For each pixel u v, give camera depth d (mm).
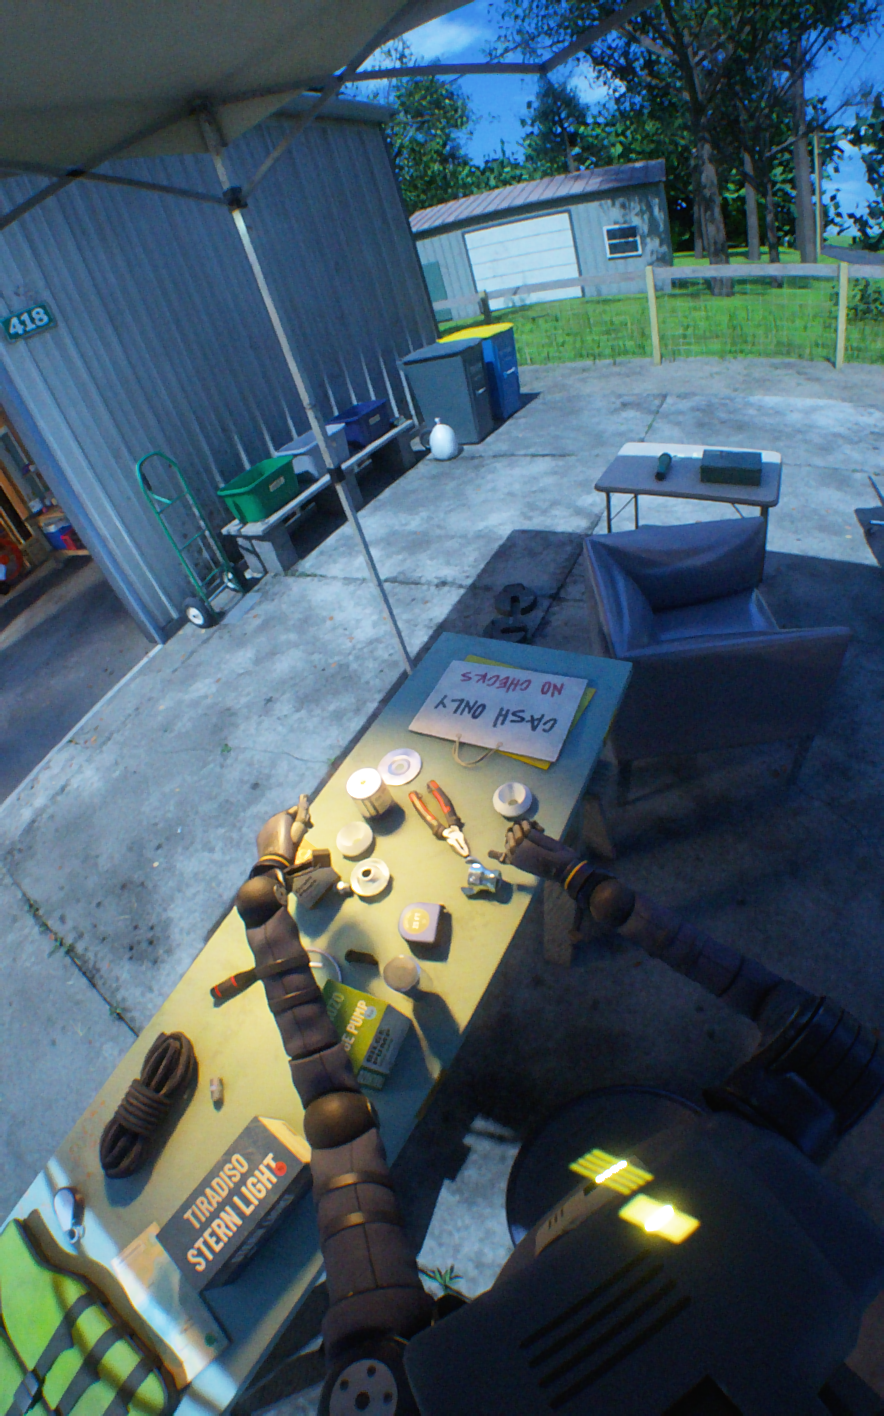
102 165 2215
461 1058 1329
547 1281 139
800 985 575
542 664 1296
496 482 4162
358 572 3584
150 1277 484
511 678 1275
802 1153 241
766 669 1287
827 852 1445
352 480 4321
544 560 3110
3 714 3653
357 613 3195
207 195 1053
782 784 1675
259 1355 403
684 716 1436
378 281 4658
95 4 495
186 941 1815
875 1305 571
